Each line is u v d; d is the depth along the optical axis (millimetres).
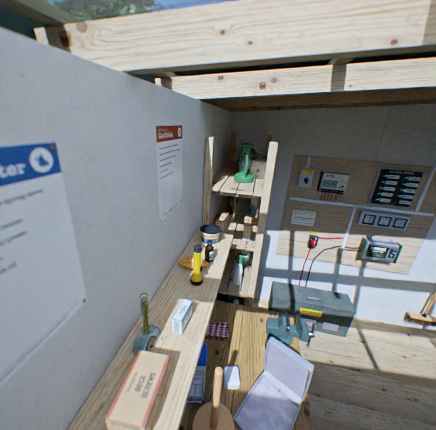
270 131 1968
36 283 319
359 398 1724
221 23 399
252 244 1340
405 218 1941
